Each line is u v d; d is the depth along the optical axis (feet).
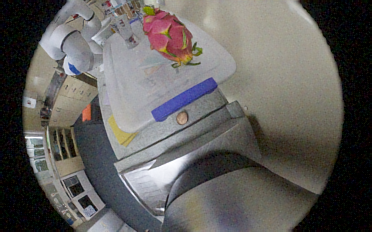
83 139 4.177
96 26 0.487
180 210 0.236
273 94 0.396
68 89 2.196
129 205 3.440
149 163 0.938
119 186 3.673
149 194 0.938
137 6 1.091
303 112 0.200
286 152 0.369
